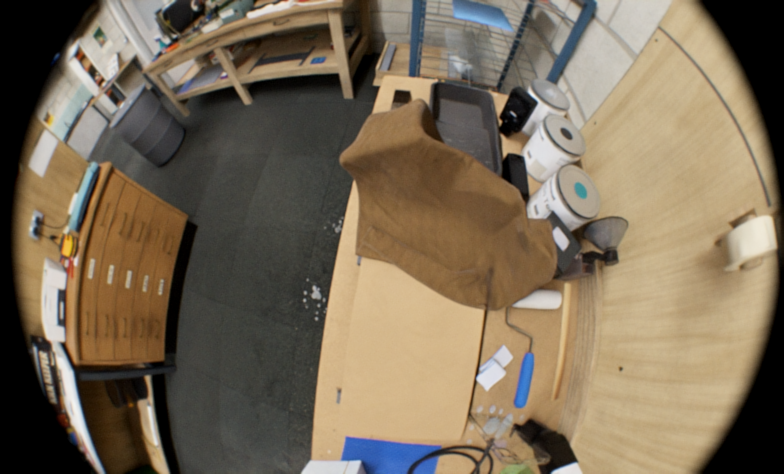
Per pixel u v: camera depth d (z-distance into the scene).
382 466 0.300
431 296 0.361
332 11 0.869
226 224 1.279
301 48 1.387
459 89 0.491
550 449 0.210
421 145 0.290
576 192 0.327
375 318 0.351
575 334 0.371
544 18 0.476
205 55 1.356
